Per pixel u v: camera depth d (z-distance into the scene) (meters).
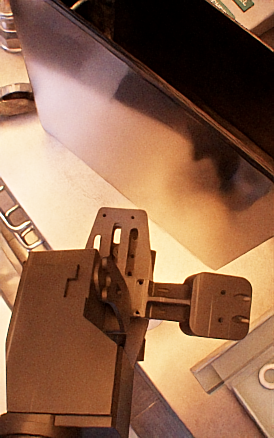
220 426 0.564
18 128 0.615
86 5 0.450
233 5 0.622
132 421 1.427
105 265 0.324
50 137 0.616
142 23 0.413
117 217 0.443
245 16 0.620
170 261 0.598
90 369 0.268
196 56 0.399
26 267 0.318
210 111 0.453
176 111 0.336
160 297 0.385
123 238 0.438
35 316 0.295
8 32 0.600
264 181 0.330
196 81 0.430
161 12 0.382
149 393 1.447
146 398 1.444
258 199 0.358
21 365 0.276
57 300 0.299
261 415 0.550
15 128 0.615
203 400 0.568
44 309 0.297
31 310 0.298
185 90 0.454
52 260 0.322
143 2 0.387
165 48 0.421
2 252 1.345
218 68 0.392
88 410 0.254
